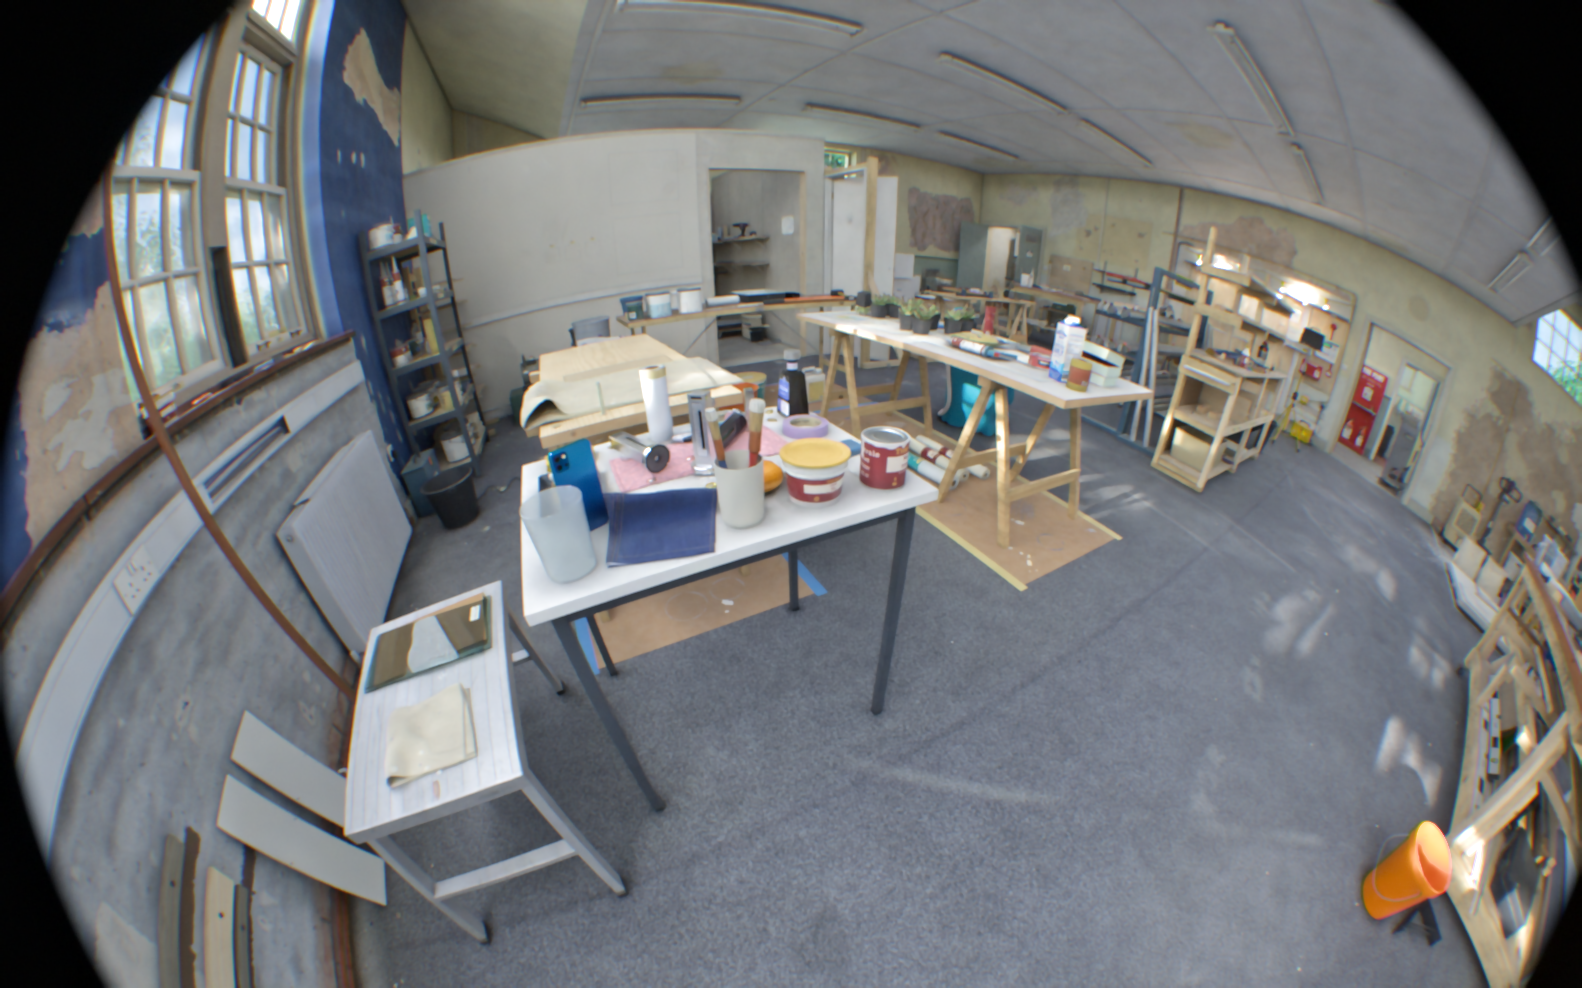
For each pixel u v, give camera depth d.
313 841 0.644
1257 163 2.347
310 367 1.162
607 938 0.830
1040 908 0.886
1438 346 1.975
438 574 1.869
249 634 0.710
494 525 2.201
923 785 1.177
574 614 0.685
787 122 4.807
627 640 1.585
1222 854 0.894
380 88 1.142
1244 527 2.296
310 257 1.119
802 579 1.857
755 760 1.240
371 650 0.838
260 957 0.304
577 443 0.686
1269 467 3.245
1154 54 1.413
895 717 1.354
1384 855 0.667
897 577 1.033
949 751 1.258
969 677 1.469
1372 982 0.368
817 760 1.243
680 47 2.262
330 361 1.337
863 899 0.941
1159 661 1.487
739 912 0.912
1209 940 0.717
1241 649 1.504
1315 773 1.007
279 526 0.940
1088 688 1.412
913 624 1.663
